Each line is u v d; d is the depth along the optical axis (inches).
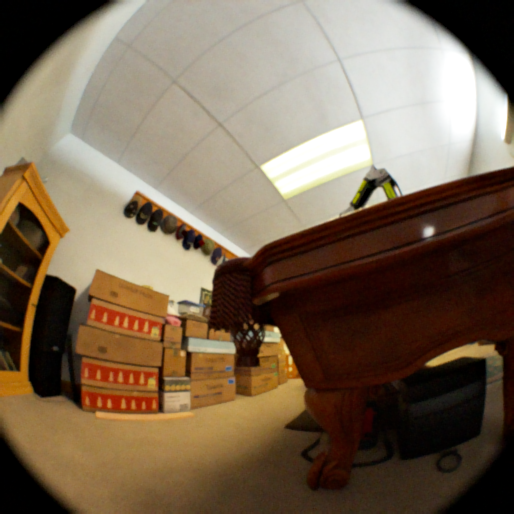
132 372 35.22
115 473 7.96
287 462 19.16
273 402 59.26
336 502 7.37
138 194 63.61
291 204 86.92
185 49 22.02
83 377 23.90
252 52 25.94
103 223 49.53
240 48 24.48
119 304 38.34
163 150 55.69
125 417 26.18
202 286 86.90
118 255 53.59
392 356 12.99
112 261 51.09
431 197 7.91
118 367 32.65
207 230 100.23
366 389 15.34
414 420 12.98
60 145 29.22
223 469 16.93
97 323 31.96
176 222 75.48
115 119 37.19
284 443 26.50
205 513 6.53
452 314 9.79
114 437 16.86
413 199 8.64
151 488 8.33
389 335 13.50
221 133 52.68
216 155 61.27
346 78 30.28
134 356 37.15
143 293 45.34
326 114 44.25
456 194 6.73
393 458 11.88
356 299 15.55
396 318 13.30
